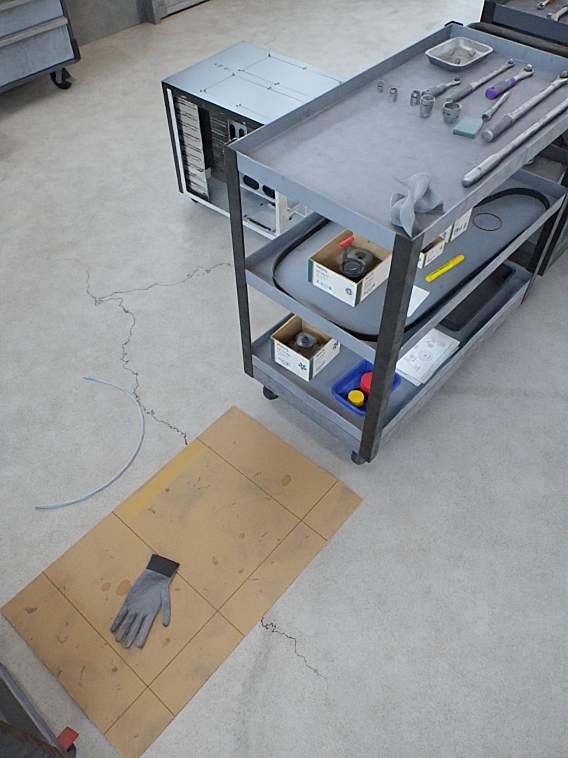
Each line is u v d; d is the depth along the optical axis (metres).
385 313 1.223
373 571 1.586
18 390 1.975
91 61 3.521
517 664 1.441
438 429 1.871
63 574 1.579
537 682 1.416
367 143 1.345
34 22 2.909
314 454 1.815
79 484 1.754
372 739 1.344
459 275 1.544
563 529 1.659
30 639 1.477
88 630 1.490
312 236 1.648
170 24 3.857
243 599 1.536
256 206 2.518
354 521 1.676
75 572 1.583
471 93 1.492
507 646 1.467
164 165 2.819
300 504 1.705
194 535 1.647
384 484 1.749
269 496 1.721
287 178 1.191
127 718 1.368
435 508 1.700
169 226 2.525
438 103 1.460
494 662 1.444
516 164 1.257
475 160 1.300
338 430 1.659
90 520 1.682
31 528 1.667
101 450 1.827
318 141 1.351
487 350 2.078
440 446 1.831
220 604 1.529
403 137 1.361
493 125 1.338
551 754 1.324
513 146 1.305
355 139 1.356
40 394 1.964
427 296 1.495
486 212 1.714
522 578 1.573
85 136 2.988
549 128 1.383
